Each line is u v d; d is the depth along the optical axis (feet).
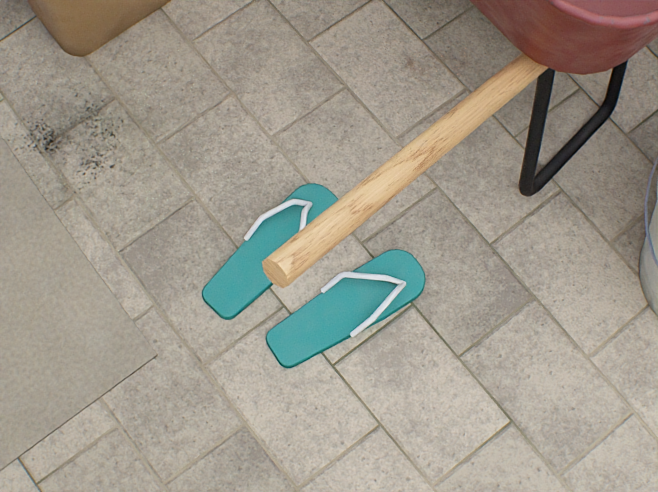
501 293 5.449
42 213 5.600
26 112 5.840
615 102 5.717
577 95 5.858
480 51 5.957
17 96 5.878
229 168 5.705
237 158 5.726
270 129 5.787
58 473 5.122
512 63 4.458
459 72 5.909
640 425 5.194
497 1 4.262
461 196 5.642
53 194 5.659
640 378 5.280
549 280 5.472
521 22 4.196
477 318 5.403
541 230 5.570
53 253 5.518
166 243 5.555
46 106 5.851
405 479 5.112
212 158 5.727
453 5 6.069
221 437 5.199
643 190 5.651
